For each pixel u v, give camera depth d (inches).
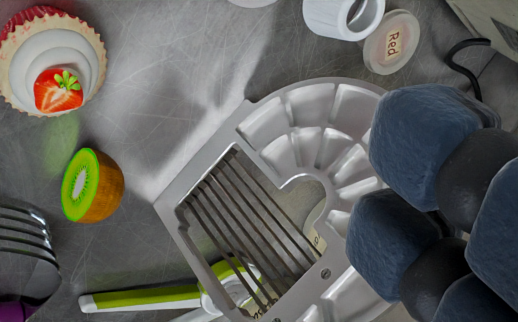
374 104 14.83
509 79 23.25
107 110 14.63
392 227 2.95
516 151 2.31
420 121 2.56
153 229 18.57
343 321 12.92
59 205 15.67
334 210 13.95
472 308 2.40
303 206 22.79
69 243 16.80
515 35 16.24
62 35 10.69
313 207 23.27
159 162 16.85
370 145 2.95
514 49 18.03
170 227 16.90
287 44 16.77
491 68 24.00
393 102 2.73
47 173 14.75
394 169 2.77
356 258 3.24
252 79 16.87
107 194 13.76
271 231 15.06
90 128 14.67
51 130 14.00
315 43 17.40
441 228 2.94
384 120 2.78
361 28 8.32
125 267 18.98
